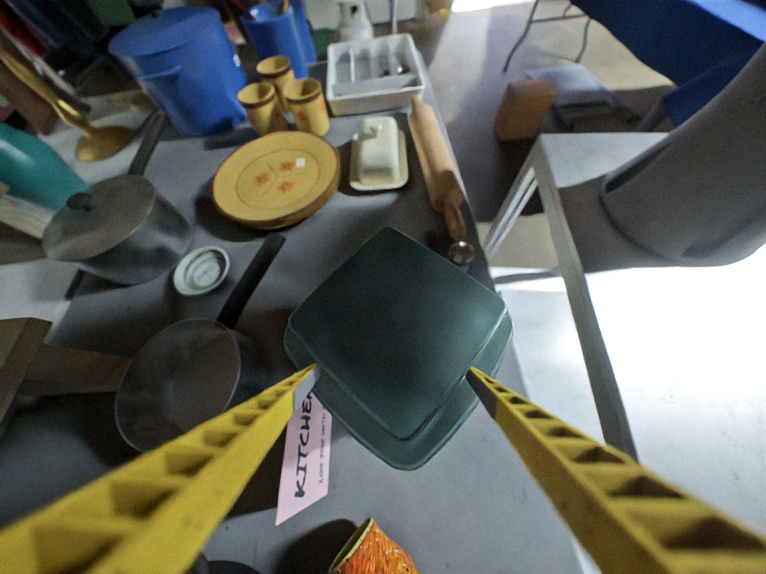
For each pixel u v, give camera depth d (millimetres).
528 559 246
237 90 593
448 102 1859
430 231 409
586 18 2301
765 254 373
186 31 482
